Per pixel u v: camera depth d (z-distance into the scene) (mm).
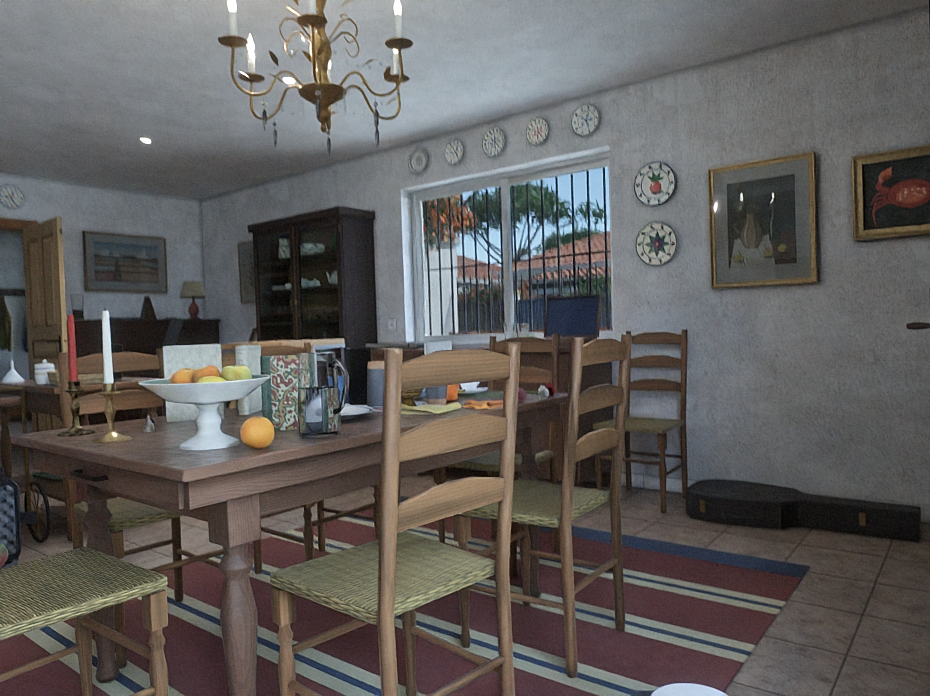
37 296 5593
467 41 3417
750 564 2762
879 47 3280
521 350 3128
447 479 4585
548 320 4415
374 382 2266
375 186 5483
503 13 3123
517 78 3949
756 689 1823
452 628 2265
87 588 1478
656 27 3317
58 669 2045
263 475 1513
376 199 5483
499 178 4865
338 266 5259
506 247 4858
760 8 3137
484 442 1460
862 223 3327
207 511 1512
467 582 1500
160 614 1530
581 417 3930
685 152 3905
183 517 3806
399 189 5320
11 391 3801
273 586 1548
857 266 3388
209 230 7022
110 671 1963
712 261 3805
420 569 1542
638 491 4074
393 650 1302
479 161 4825
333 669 2008
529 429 2440
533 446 2447
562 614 2346
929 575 2574
